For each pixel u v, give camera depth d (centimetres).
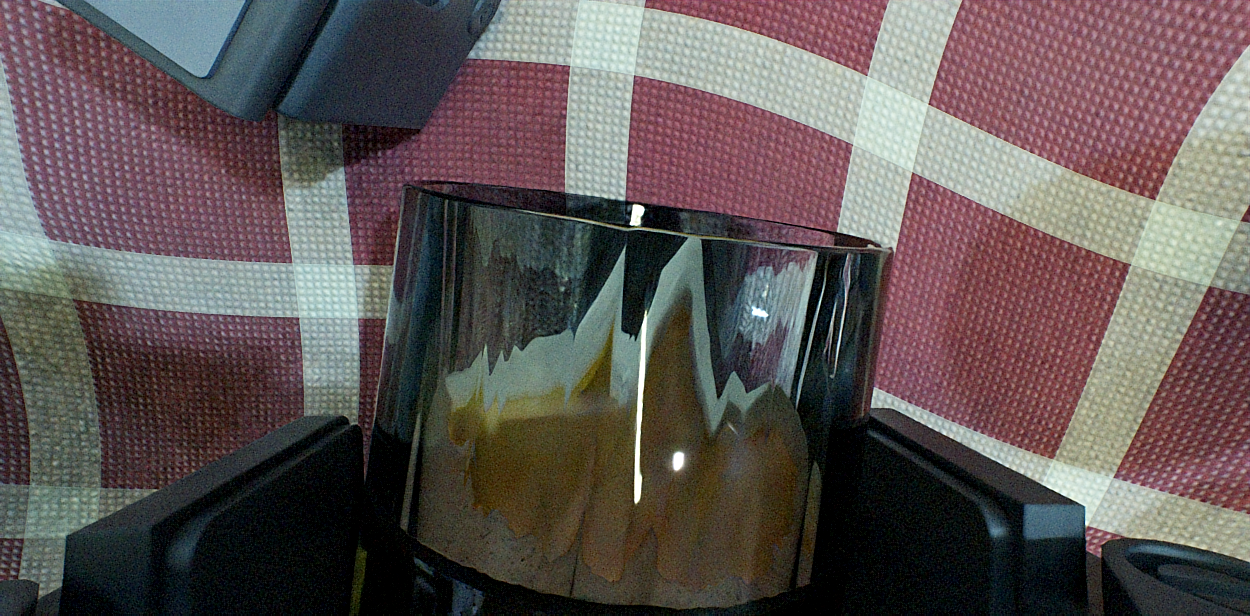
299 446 7.9
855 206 11.9
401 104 10.1
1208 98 11.2
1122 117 11.4
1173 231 11.7
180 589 5.6
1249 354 12.2
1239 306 12.0
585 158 11.9
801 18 11.2
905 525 7.5
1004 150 11.6
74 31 11.9
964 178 11.7
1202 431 12.6
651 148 11.8
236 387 13.4
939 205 11.8
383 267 12.6
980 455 7.2
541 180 12.1
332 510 8.3
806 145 11.6
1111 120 11.4
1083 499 13.0
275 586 7.0
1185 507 13.0
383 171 12.2
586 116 11.8
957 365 12.5
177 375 13.3
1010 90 11.3
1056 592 5.9
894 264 12.1
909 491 7.4
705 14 11.2
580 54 11.5
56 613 5.9
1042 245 11.9
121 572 5.5
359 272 12.7
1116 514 13.1
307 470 7.6
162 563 5.6
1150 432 12.7
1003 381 12.6
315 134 12.1
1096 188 11.6
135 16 6.5
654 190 12.0
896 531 7.8
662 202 12.0
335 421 8.9
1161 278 11.9
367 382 13.2
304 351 13.1
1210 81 11.2
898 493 7.7
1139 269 11.9
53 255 12.8
